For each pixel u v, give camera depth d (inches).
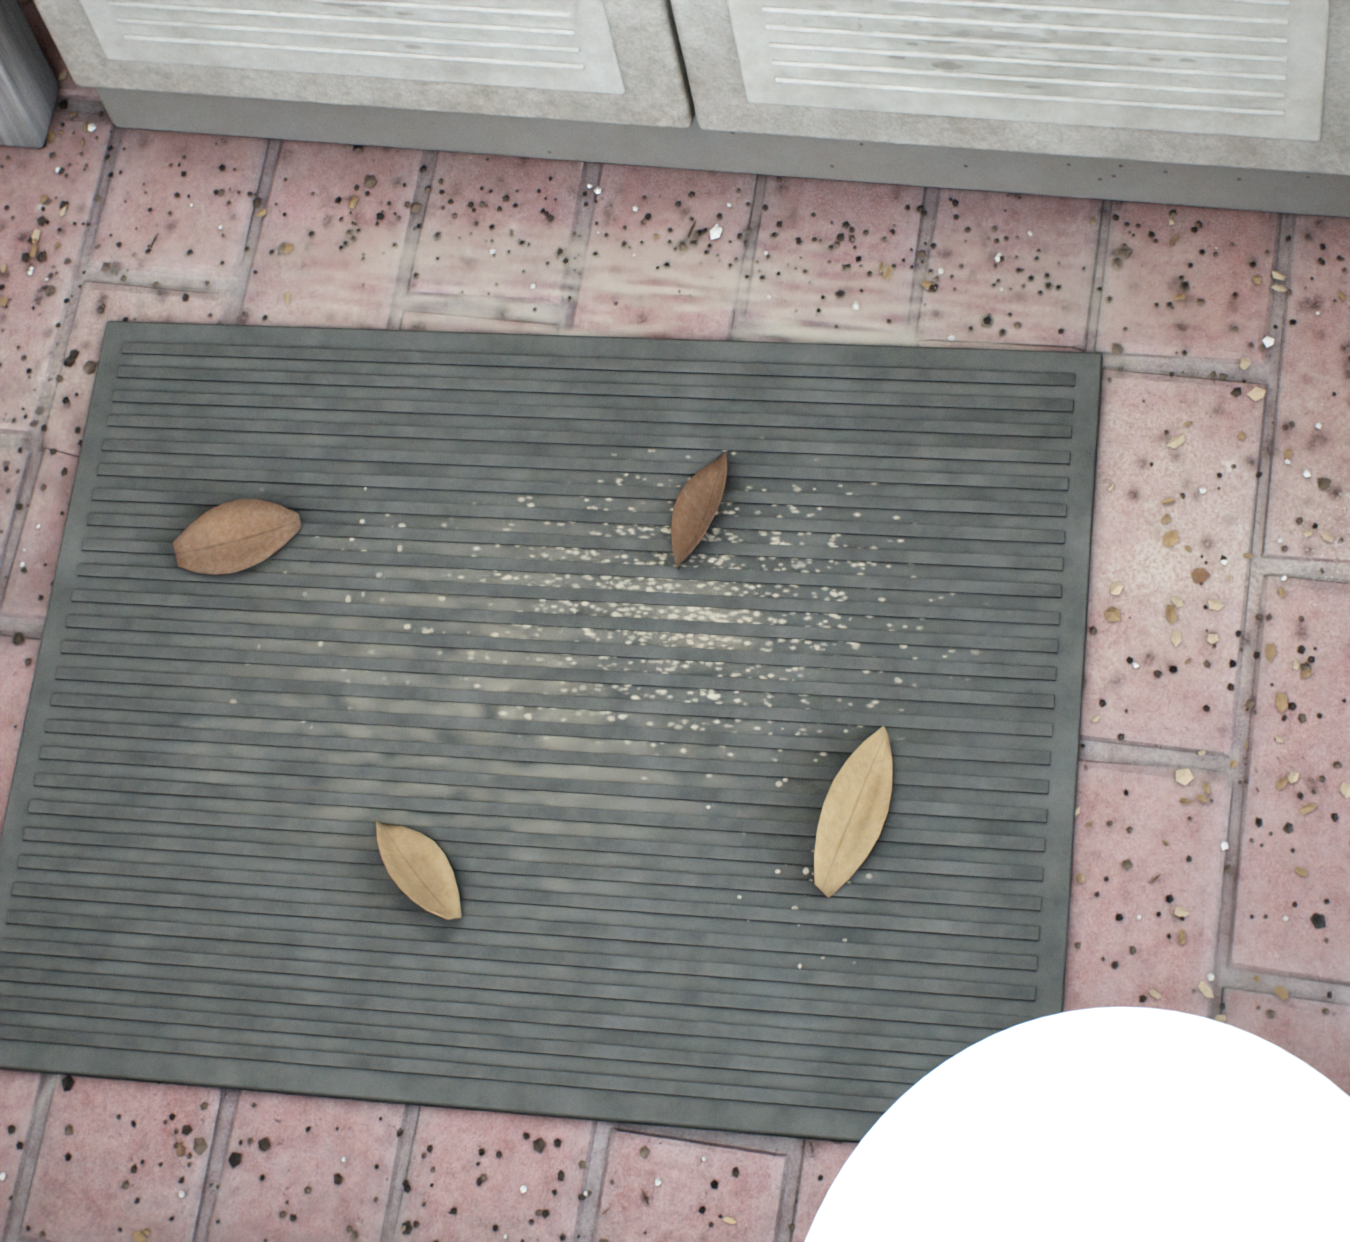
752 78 65.20
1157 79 62.51
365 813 64.94
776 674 64.65
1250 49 61.09
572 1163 61.31
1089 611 64.28
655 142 69.51
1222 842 61.69
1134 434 65.77
